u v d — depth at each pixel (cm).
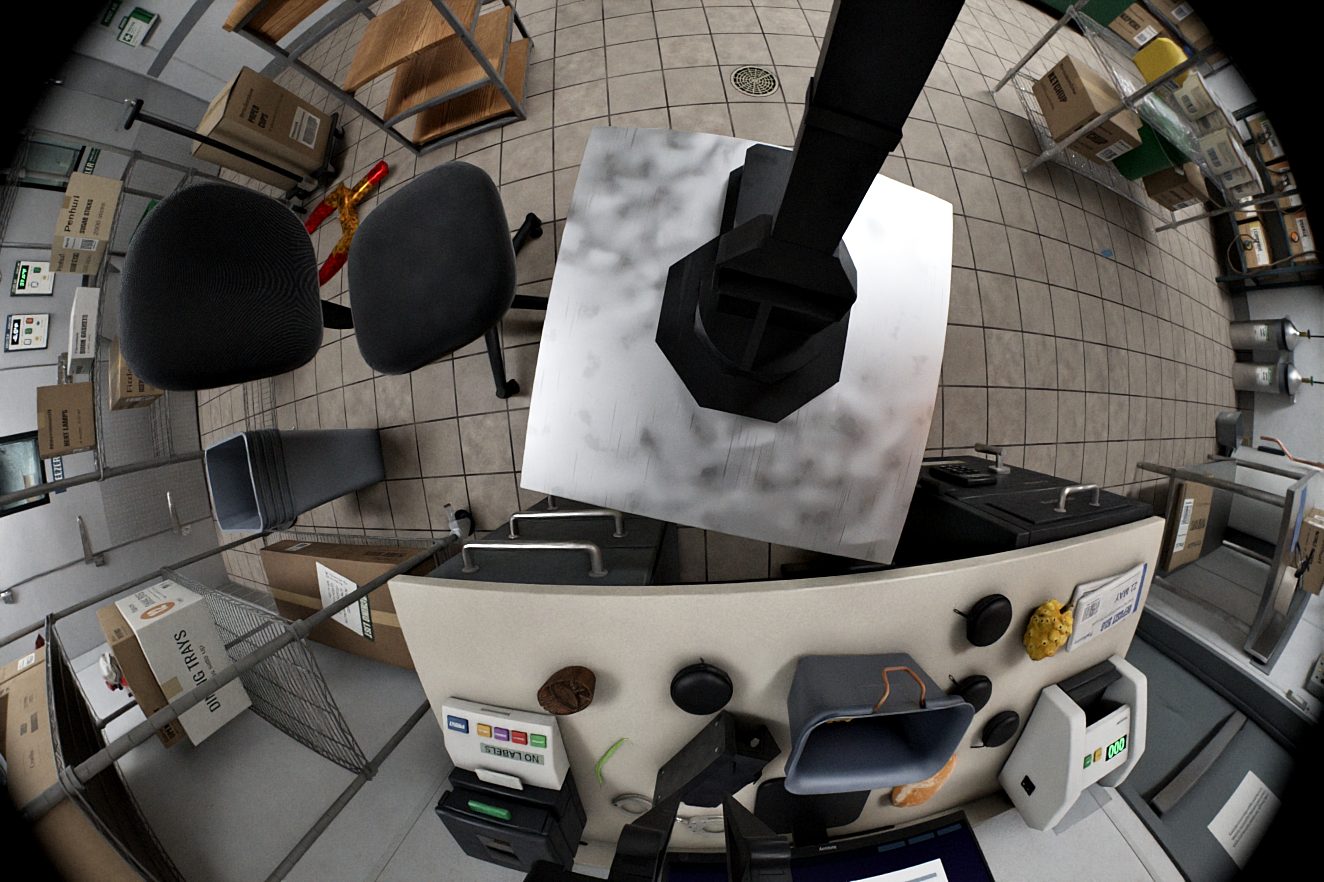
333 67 100.0
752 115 92.4
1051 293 85.7
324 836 44.5
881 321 36.4
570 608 45.9
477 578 57.0
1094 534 35.7
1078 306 83.6
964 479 66.5
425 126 99.1
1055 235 79.9
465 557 59.5
